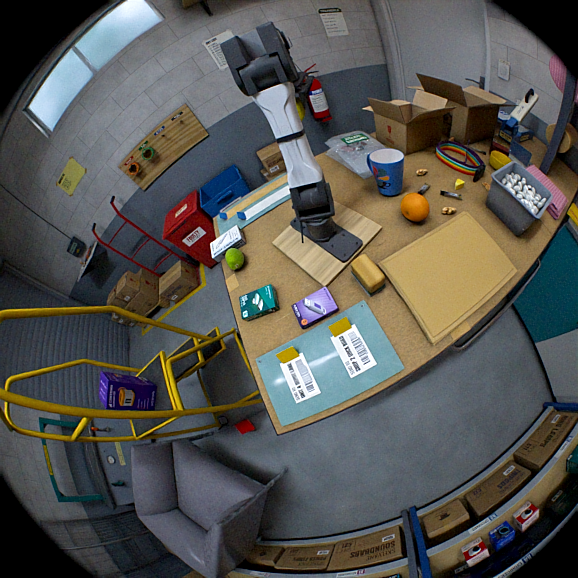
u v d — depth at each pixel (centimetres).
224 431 121.6
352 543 51.2
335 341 38.1
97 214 106.2
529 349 70.6
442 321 31.6
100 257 137.1
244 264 54.1
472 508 33.5
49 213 67.0
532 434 41.4
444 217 39.6
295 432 108.2
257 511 60.0
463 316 30.3
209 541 32.7
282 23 47.2
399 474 77.2
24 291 66.4
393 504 68.2
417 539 33.2
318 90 97.9
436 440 78.5
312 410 34.5
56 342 98.5
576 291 28.2
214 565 23.8
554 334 46.7
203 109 92.7
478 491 41.2
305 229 48.8
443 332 30.9
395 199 46.1
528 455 31.7
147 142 90.1
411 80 89.9
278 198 59.7
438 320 31.9
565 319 37.5
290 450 104.0
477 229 34.2
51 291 105.8
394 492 72.4
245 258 54.9
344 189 52.9
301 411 35.1
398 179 40.9
